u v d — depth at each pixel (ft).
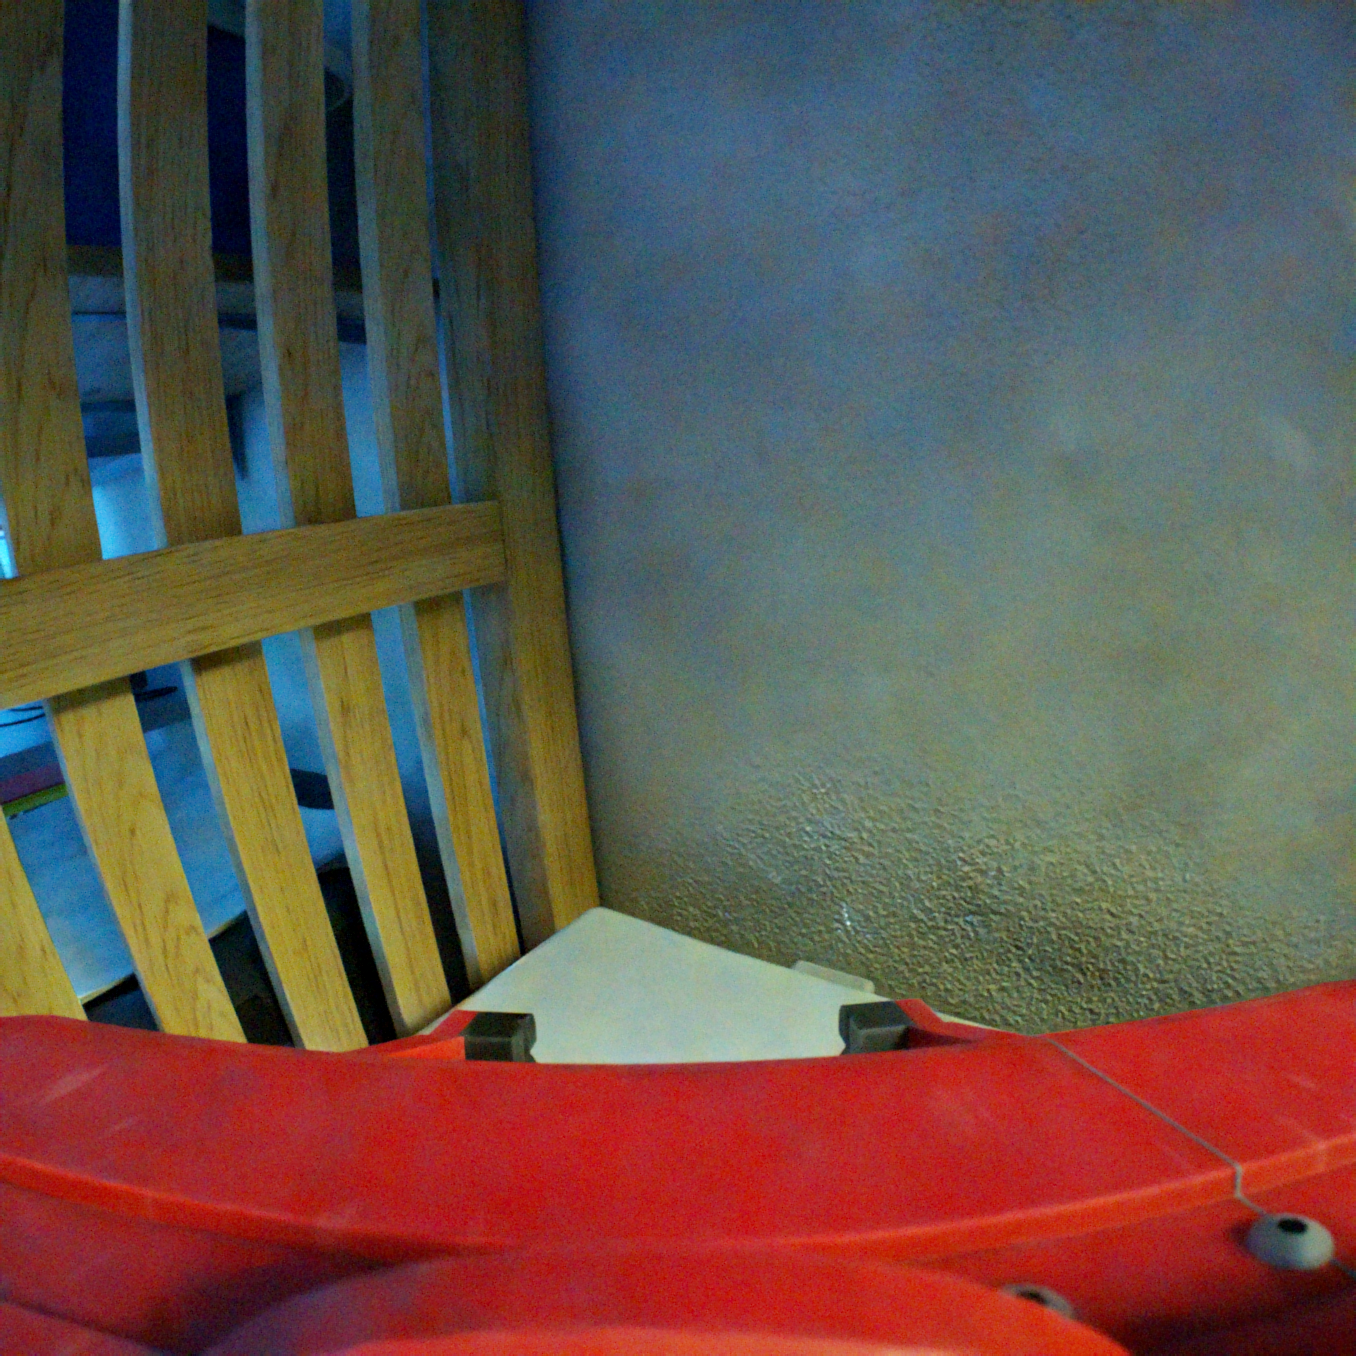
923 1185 0.165
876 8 1.146
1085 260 1.129
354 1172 0.173
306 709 3.077
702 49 1.355
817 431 1.492
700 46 1.355
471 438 1.751
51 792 3.655
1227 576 1.142
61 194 0.916
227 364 2.140
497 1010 1.415
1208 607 1.170
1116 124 1.015
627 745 2.052
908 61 1.155
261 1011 1.529
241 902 1.821
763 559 1.643
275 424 1.366
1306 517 1.047
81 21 1.129
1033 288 1.198
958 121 1.162
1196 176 0.969
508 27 1.505
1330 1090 0.172
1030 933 1.526
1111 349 1.145
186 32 1.000
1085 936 1.452
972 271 1.242
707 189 1.460
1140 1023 0.256
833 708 1.654
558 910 2.091
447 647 1.783
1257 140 0.901
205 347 1.191
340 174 2.105
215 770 1.323
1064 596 1.319
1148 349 1.113
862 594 1.535
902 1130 0.196
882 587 1.507
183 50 1.007
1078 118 1.049
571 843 2.111
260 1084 0.223
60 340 0.975
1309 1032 0.214
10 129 0.819
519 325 1.718
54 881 2.031
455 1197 0.165
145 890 1.209
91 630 1.031
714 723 1.859
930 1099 0.214
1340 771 1.102
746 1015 1.372
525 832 2.042
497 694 1.946
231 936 1.683
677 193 1.501
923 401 1.374
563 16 1.511
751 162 1.387
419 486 1.654
